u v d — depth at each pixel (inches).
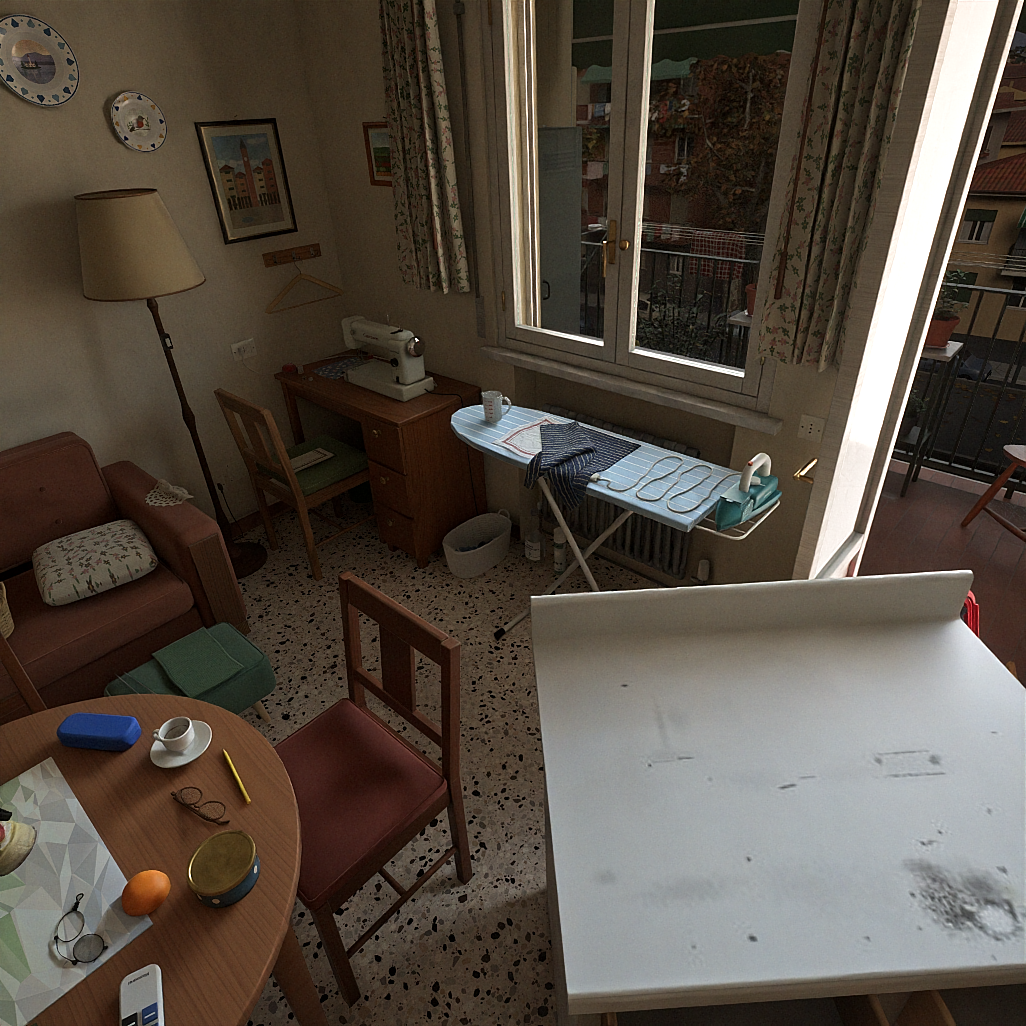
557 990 58.84
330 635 107.82
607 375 98.05
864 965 32.54
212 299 115.62
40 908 42.92
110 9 92.44
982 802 39.57
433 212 99.48
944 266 64.33
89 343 103.94
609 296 92.70
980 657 49.44
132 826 47.73
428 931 68.71
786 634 52.36
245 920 41.86
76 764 52.52
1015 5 53.05
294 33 111.25
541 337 104.38
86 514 100.40
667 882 36.35
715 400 88.30
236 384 123.94
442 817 79.59
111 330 105.61
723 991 32.01
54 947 40.86
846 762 42.29
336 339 136.68
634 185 83.38
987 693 46.53
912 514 130.71
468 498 124.65
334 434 144.13
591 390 108.51
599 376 97.84
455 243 103.10
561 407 114.60
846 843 37.79
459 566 117.25
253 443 112.09
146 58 97.32
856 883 35.88
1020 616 104.89
